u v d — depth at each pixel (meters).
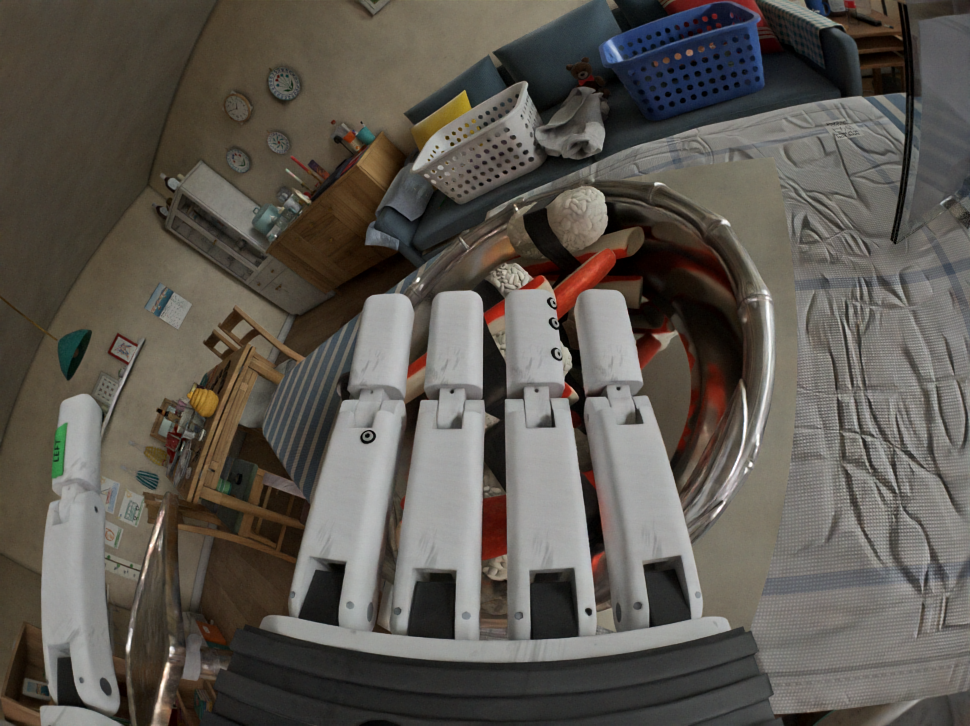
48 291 1.496
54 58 0.392
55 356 1.784
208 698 1.165
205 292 3.094
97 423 0.068
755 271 0.109
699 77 0.835
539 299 0.097
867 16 0.479
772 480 0.122
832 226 0.144
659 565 0.062
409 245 1.753
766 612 0.098
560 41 1.244
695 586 0.052
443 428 0.084
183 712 0.879
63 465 0.052
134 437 2.348
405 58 1.630
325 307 3.375
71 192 1.194
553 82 1.411
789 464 0.120
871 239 0.125
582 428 0.182
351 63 1.660
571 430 0.079
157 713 0.281
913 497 0.076
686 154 0.239
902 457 0.086
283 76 1.705
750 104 0.824
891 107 0.127
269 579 1.869
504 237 0.239
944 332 0.085
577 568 0.057
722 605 0.110
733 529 0.123
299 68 1.674
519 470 0.071
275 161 2.350
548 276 0.215
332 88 1.813
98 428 0.068
